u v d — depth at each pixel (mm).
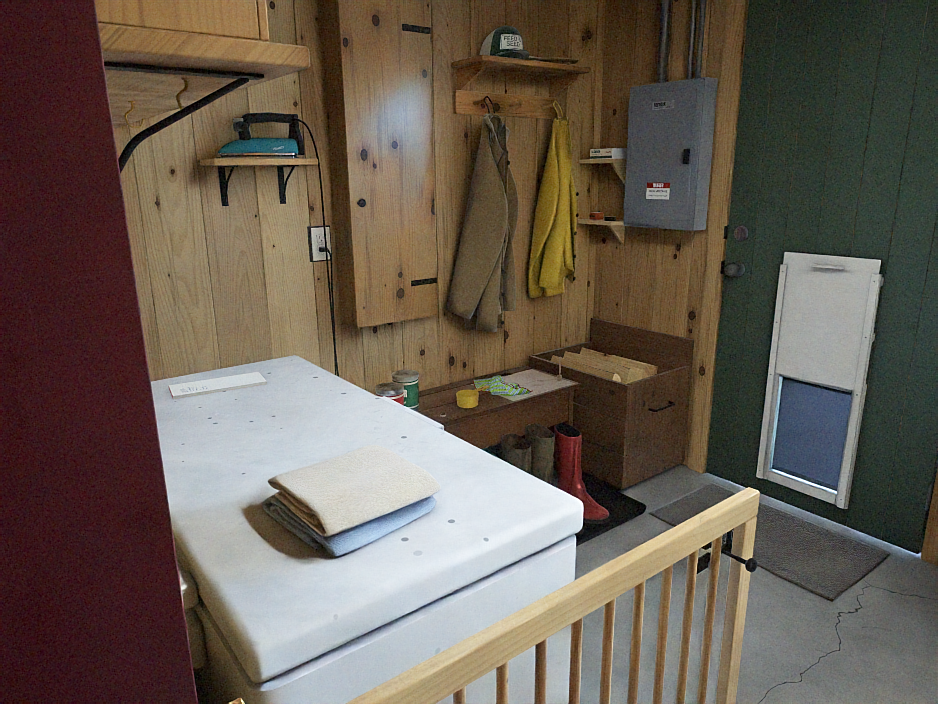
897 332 2262
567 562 1010
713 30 2615
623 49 2966
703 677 1099
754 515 1075
